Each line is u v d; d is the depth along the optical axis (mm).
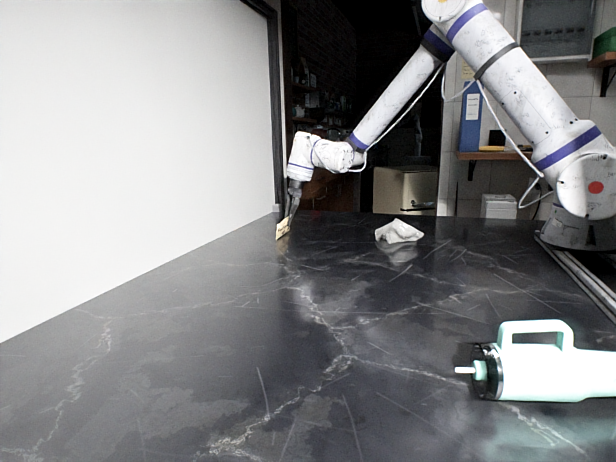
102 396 529
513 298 809
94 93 843
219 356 625
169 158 1107
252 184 1635
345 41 5855
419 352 620
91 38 824
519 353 480
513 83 895
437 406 493
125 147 943
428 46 1114
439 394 516
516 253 1112
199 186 1261
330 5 4994
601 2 1537
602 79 1600
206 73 1255
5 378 572
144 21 972
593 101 1638
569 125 857
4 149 667
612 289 834
